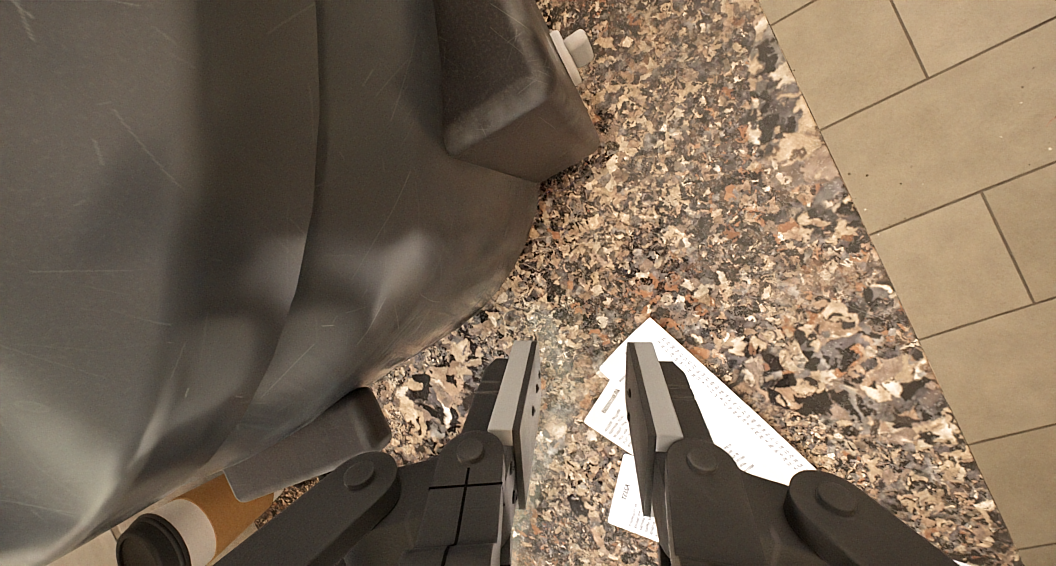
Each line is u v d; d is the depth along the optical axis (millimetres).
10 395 66
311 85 84
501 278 258
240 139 71
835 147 998
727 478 64
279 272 88
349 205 101
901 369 241
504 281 276
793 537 60
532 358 101
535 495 319
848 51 967
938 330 989
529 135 151
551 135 164
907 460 246
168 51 61
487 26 121
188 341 75
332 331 115
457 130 129
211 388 86
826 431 256
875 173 983
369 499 63
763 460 267
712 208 258
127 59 59
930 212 963
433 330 198
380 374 185
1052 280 918
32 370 66
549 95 126
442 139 130
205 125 66
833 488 60
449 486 65
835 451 256
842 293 244
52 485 77
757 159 247
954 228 954
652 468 78
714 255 261
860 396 248
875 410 247
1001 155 914
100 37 57
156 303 69
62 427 72
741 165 250
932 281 979
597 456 301
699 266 264
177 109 63
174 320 72
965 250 954
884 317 239
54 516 82
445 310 191
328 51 89
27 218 59
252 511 352
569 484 310
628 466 294
